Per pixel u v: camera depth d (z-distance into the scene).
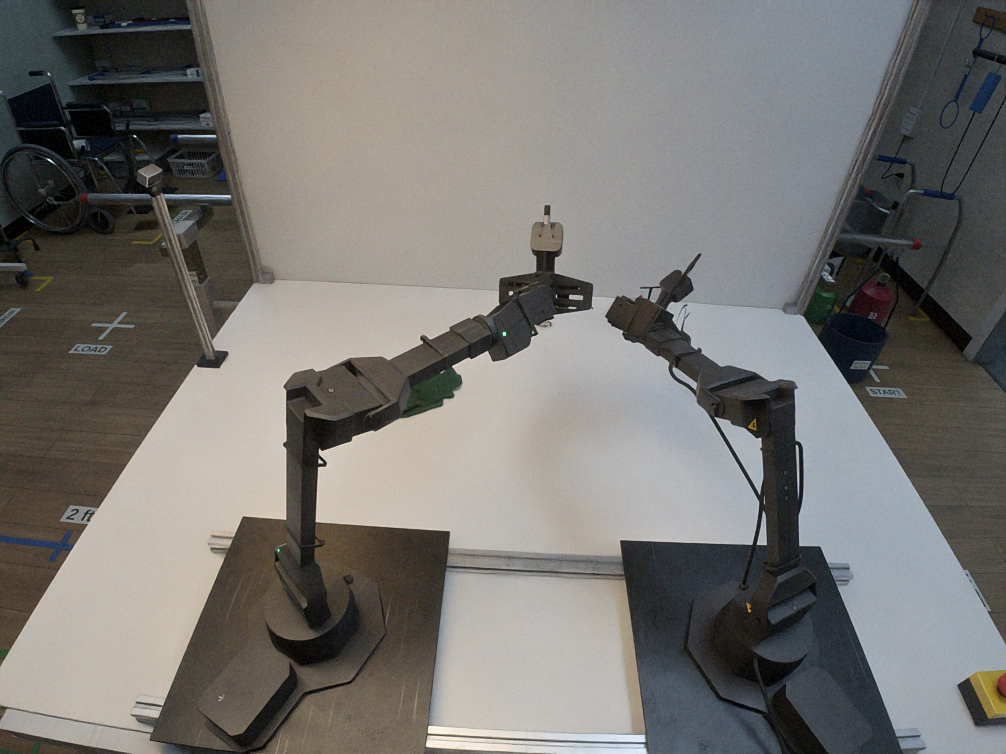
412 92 1.301
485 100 1.308
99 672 0.776
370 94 1.306
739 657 0.761
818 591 0.897
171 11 3.709
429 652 0.803
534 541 1.001
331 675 0.761
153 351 2.503
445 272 1.627
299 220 1.532
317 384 0.602
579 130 1.345
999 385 2.582
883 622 0.890
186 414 1.207
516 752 0.709
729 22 1.166
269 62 1.260
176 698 0.727
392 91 1.300
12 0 3.069
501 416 1.247
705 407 0.739
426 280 1.648
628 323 0.915
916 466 2.139
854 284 2.999
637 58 1.229
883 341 2.401
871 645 0.858
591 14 1.174
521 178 1.433
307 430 0.573
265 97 1.314
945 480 2.083
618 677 0.818
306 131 1.369
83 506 1.828
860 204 3.428
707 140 1.344
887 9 1.117
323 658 0.772
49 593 0.864
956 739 0.738
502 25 1.198
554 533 1.016
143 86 4.058
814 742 0.678
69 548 1.699
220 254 3.232
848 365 2.469
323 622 0.748
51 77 3.198
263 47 1.238
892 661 0.837
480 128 1.352
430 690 0.761
